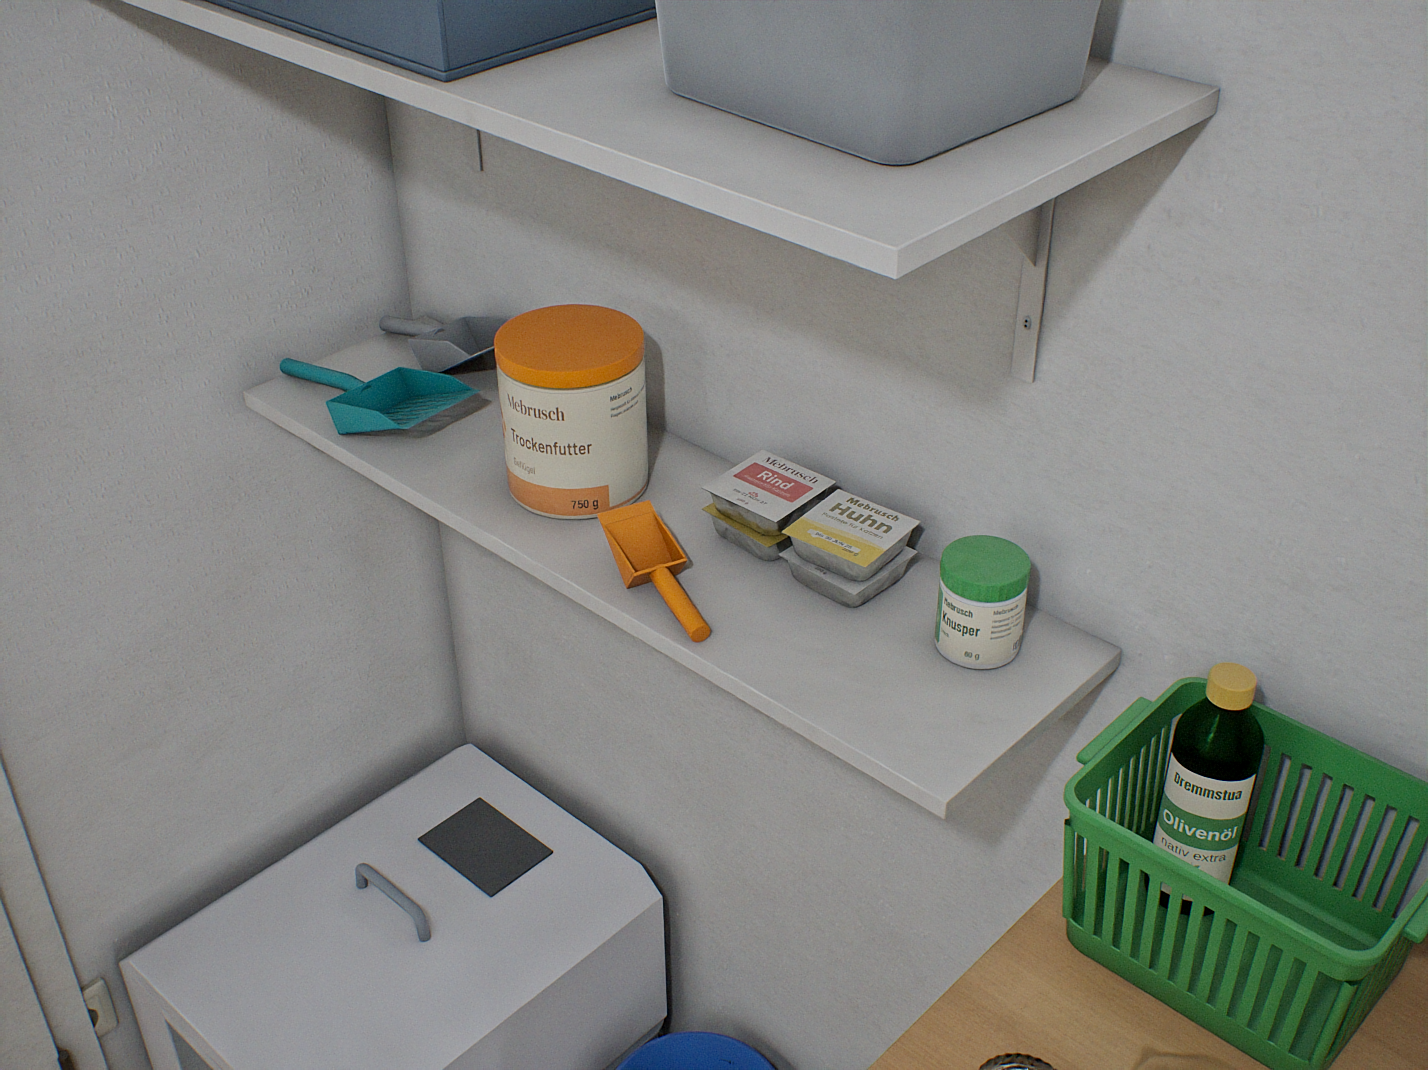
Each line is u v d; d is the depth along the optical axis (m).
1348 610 1.113
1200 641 1.216
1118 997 1.134
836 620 1.309
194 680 1.778
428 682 2.068
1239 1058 1.090
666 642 1.293
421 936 1.800
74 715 1.676
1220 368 1.103
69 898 1.766
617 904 1.866
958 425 1.296
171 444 1.636
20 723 1.630
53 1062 1.801
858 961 1.729
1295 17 0.964
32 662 1.613
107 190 1.477
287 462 1.756
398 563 1.944
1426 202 0.956
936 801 1.137
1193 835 1.146
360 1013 1.721
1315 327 1.041
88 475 1.578
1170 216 1.080
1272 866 1.211
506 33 1.057
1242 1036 1.082
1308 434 1.077
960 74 0.894
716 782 1.776
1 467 1.505
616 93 1.017
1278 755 1.170
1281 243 1.032
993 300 1.217
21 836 1.666
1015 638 1.248
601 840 1.934
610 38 1.115
